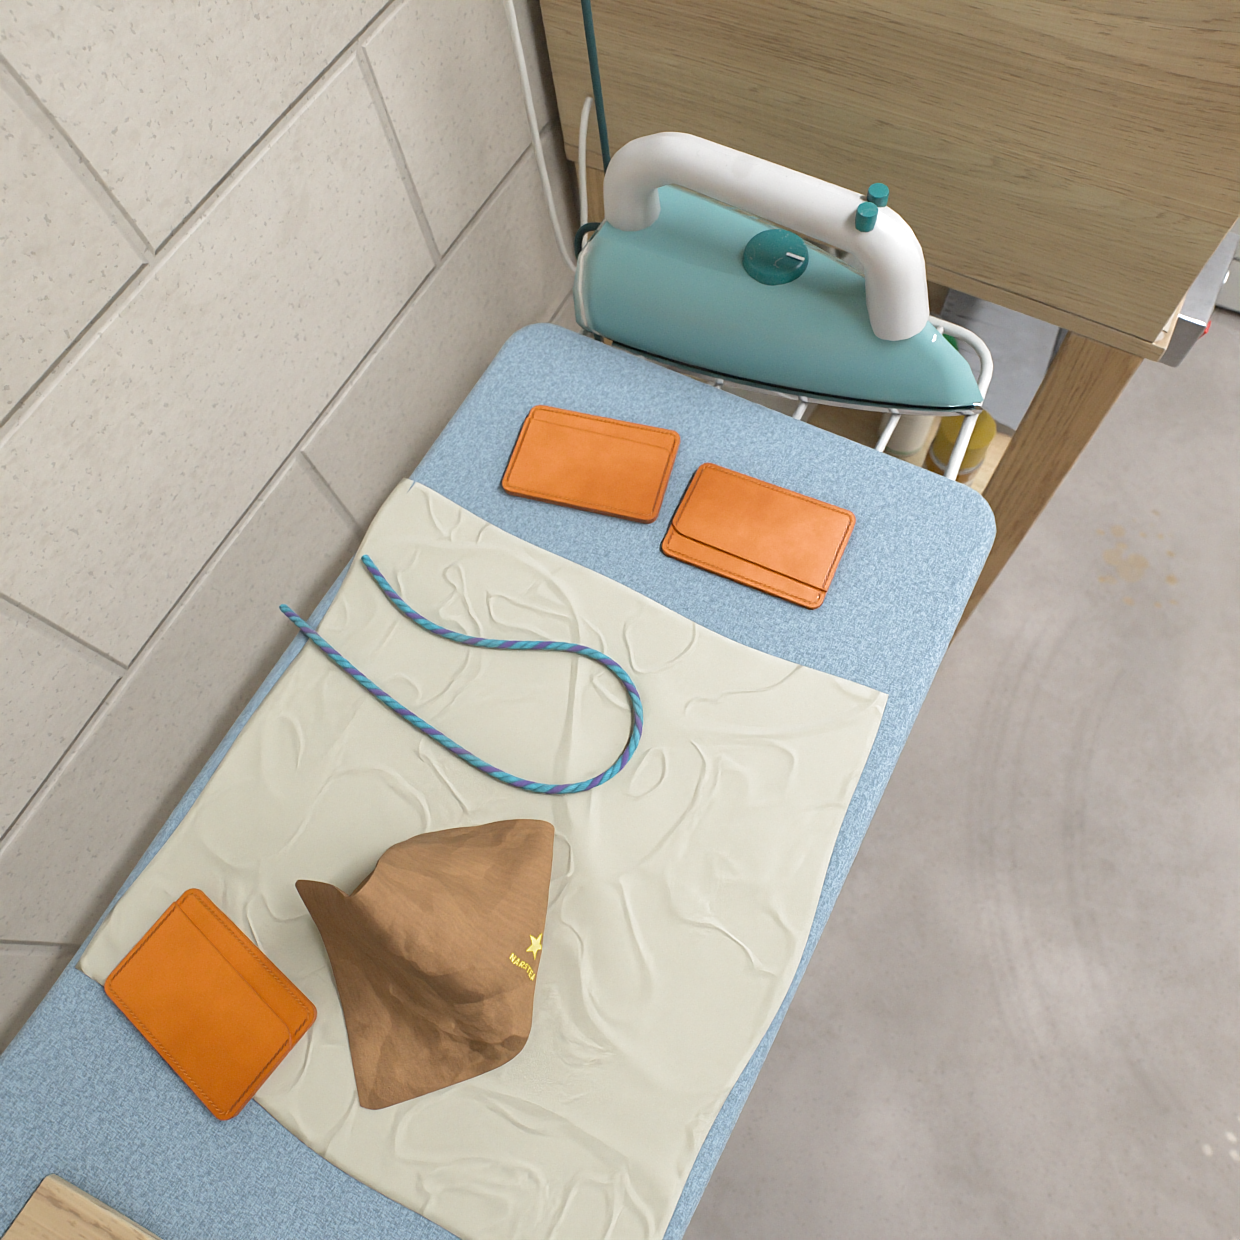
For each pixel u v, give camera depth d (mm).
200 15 479
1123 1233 1132
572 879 495
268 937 497
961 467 1099
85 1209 449
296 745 539
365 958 461
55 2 422
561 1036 466
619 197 579
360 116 612
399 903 422
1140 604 1446
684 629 548
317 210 616
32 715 578
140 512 590
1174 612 1436
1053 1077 1198
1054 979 1245
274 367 644
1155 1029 1210
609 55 719
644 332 627
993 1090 1198
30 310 464
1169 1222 1134
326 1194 446
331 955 478
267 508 702
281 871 511
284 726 544
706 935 479
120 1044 481
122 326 518
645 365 629
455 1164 447
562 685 540
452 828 511
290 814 523
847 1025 1244
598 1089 455
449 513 593
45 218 451
